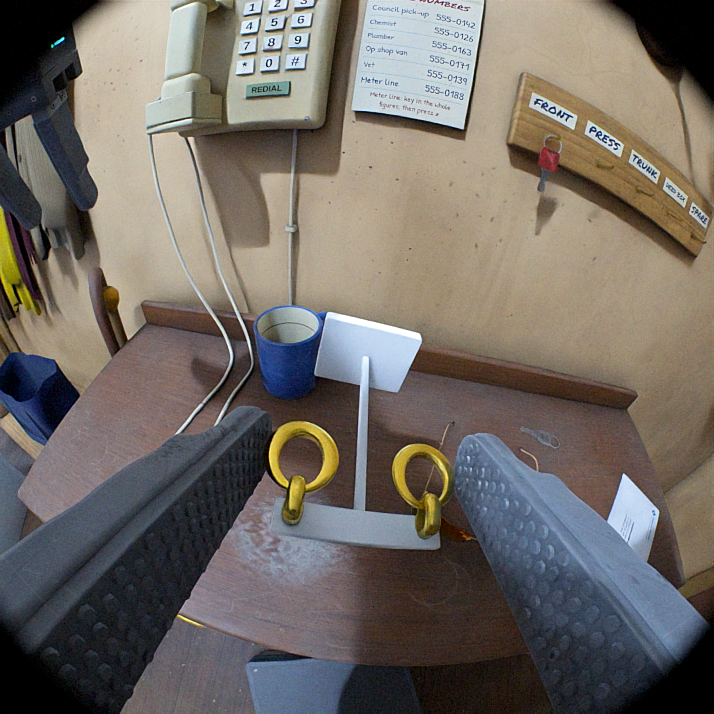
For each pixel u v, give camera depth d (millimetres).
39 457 214
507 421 374
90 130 231
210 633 567
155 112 172
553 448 342
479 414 379
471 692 464
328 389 384
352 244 359
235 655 530
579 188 247
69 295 478
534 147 222
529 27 125
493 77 187
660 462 611
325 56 179
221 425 73
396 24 159
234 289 427
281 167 298
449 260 354
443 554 236
